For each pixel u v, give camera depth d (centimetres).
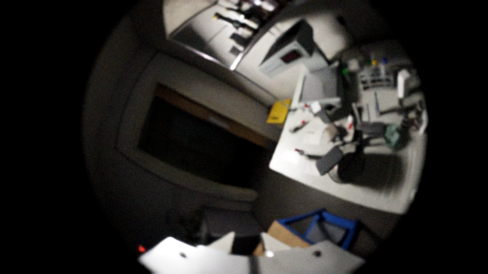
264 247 6.6
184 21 26.6
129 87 75.2
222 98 144.6
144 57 79.9
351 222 40.4
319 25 33.3
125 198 61.2
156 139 226.4
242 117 157.0
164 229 90.9
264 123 176.1
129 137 81.2
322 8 21.7
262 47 69.6
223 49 83.3
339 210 64.3
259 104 171.0
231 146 298.9
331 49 44.2
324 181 28.9
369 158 18.4
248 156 259.2
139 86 85.1
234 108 153.1
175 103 119.9
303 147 43.0
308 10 27.2
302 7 27.0
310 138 41.7
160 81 100.7
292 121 55.2
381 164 14.0
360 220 38.4
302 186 117.7
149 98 96.4
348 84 31.9
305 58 24.2
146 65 83.6
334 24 27.0
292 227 93.7
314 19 31.2
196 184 128.2
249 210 167.9
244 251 90.9
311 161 36.9
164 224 93.8
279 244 6.6
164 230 90.2
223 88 144.4
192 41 76.3
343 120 31.1
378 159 15.4
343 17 19.0
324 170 21.8
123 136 74.9
